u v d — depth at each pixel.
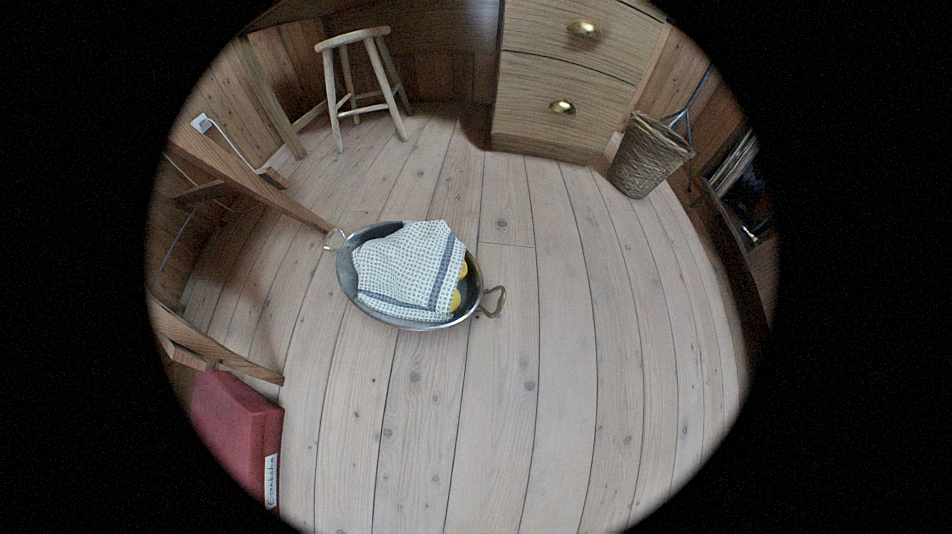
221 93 0.352
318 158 0.704
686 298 0.394
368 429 0.278
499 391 0.323
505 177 0.604
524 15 0.252
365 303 0.371
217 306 0.367
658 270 0.443
